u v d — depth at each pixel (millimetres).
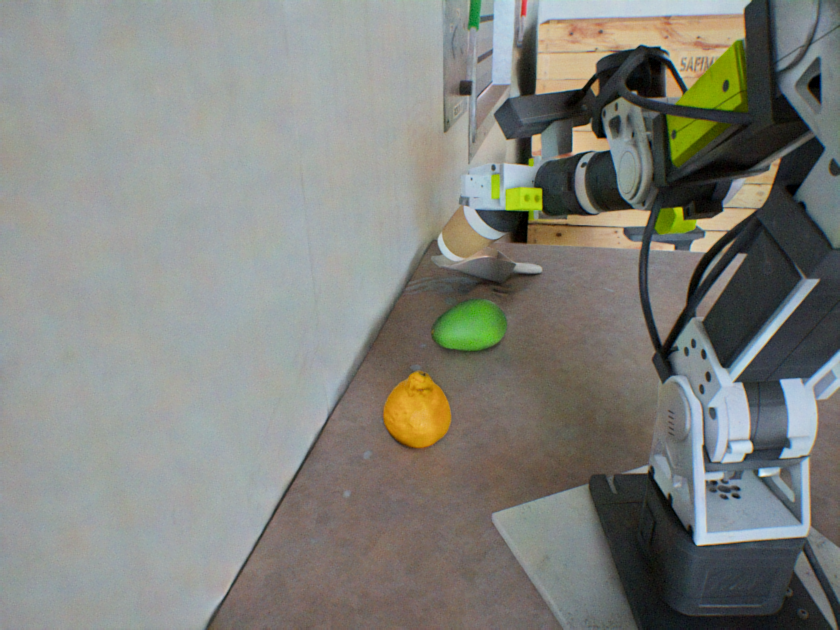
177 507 414
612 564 488
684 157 398
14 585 288
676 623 429
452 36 1254
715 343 370
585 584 472
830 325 332
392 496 577
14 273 275
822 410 679
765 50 296
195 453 431
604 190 554
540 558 495
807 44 275
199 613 452
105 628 352
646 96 523
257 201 494
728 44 2804
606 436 648
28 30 274
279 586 490
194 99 400
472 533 534
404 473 605
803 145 1753
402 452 634
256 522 534
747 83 311
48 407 299
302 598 480
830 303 315
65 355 308
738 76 332
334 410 705
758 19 301
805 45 275
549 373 762
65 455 312
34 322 288
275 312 541
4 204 268
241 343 484
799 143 383
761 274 322
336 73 646
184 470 419
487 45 2420
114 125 330
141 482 374
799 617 431
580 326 872
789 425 383
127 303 350
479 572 497
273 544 529
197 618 450
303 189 584
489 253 1037
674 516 431
